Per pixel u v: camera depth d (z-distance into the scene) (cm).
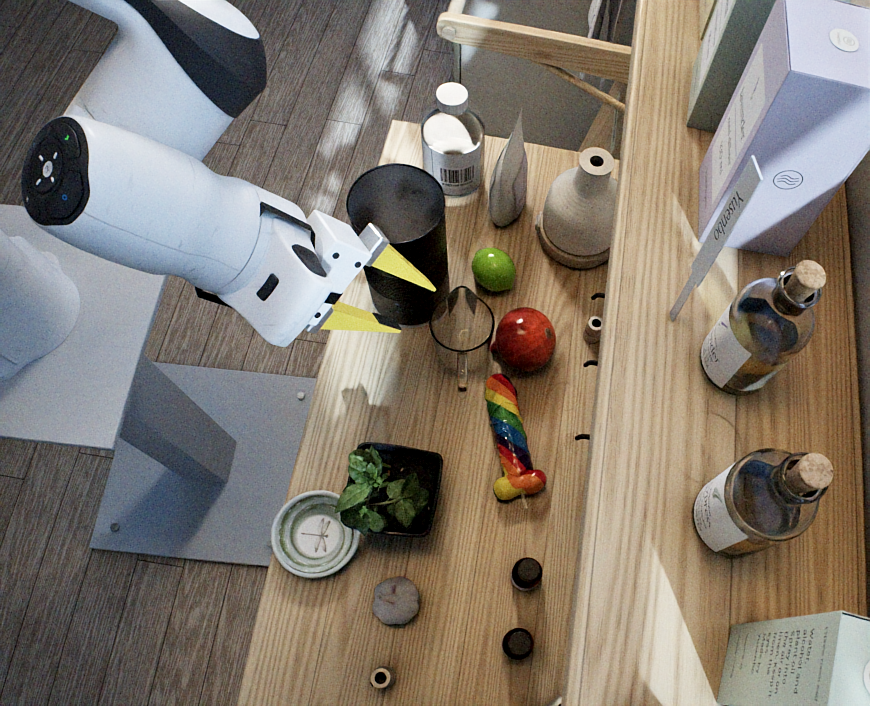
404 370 85.5
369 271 77.3
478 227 95.0
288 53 202.2
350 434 81.4
